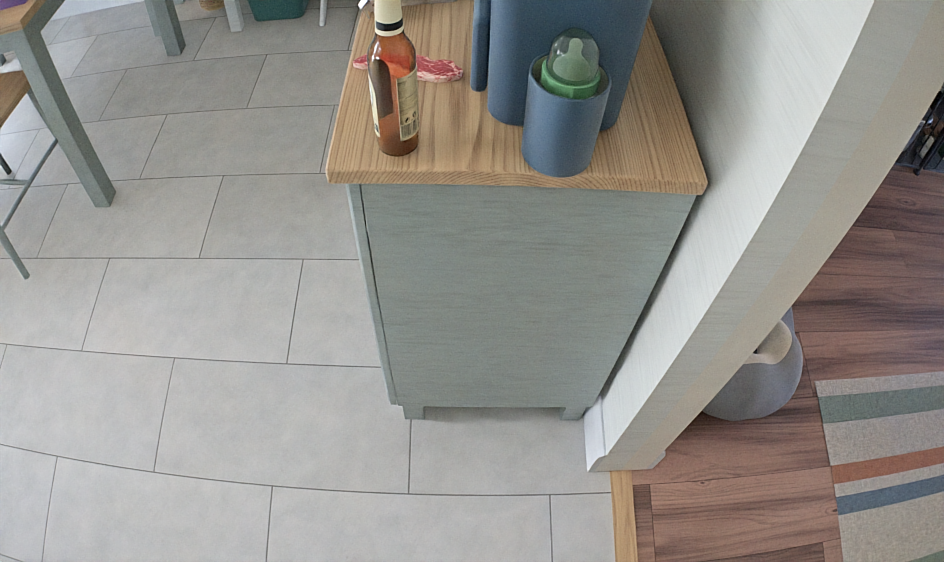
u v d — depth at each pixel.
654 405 1.015
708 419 1.412
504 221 0.793
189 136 1.855
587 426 1.363
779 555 1.225
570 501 1.303
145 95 1.974
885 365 1.497
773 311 0.758
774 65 0.551
